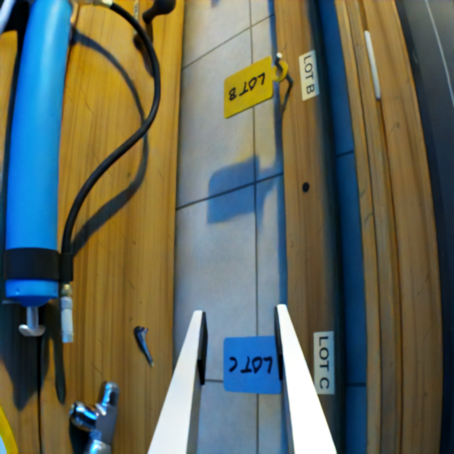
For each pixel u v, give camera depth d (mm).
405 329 312
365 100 299
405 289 318
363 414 353
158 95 492
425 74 334
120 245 484
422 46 338
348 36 318
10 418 335
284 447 404
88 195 454
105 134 484
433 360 290
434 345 292
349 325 380
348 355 375
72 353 410
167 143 572
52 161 360
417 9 343
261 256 466
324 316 375
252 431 435
